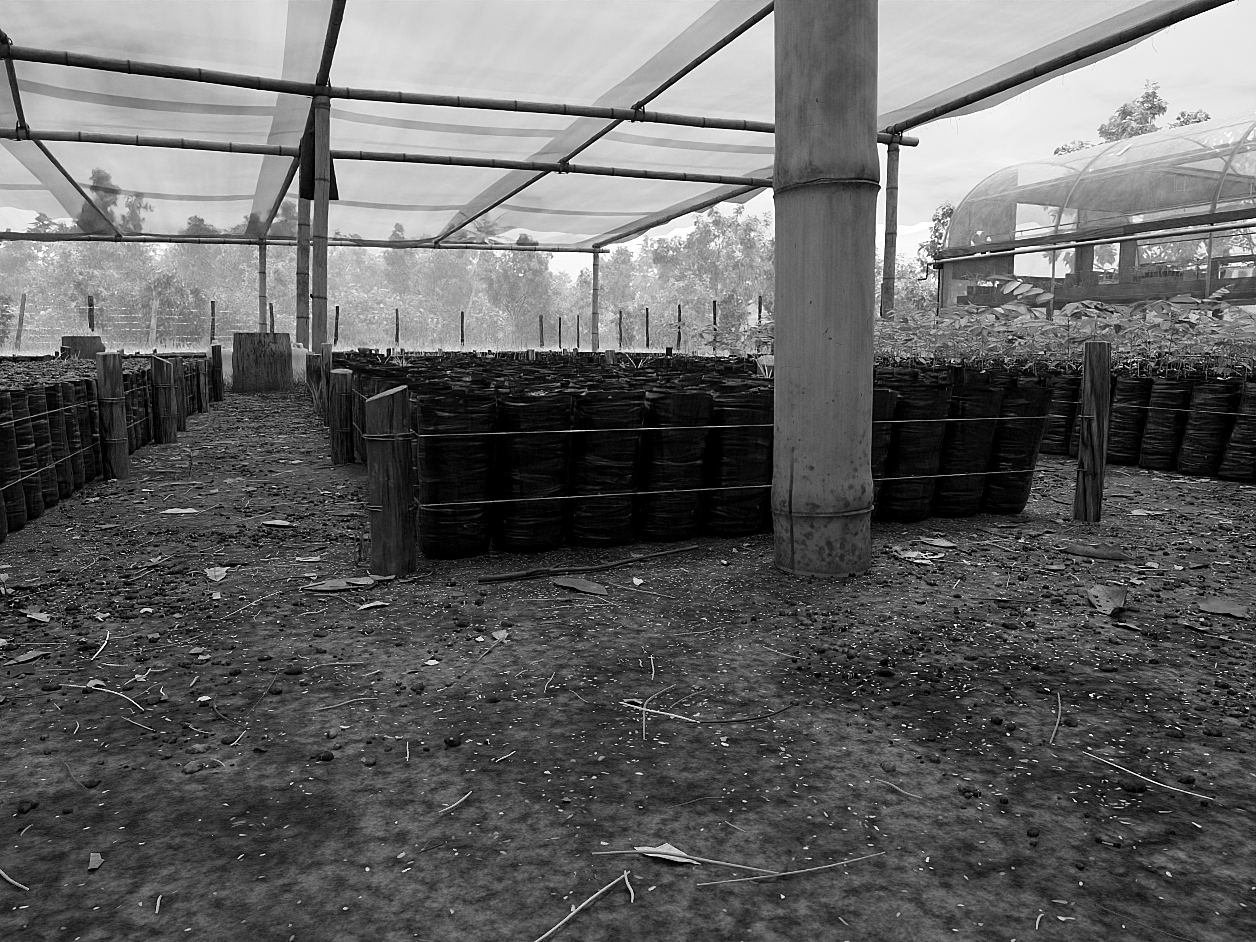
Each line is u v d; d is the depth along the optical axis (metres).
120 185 8.520
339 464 1.809
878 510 1.238
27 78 5.499
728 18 4.889
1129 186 8.813
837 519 0.926
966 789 0.478
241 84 5.506
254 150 7.090
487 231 12.026
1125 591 0.824
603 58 5.399
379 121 6.706
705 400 1.057
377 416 0.919
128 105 6.007
